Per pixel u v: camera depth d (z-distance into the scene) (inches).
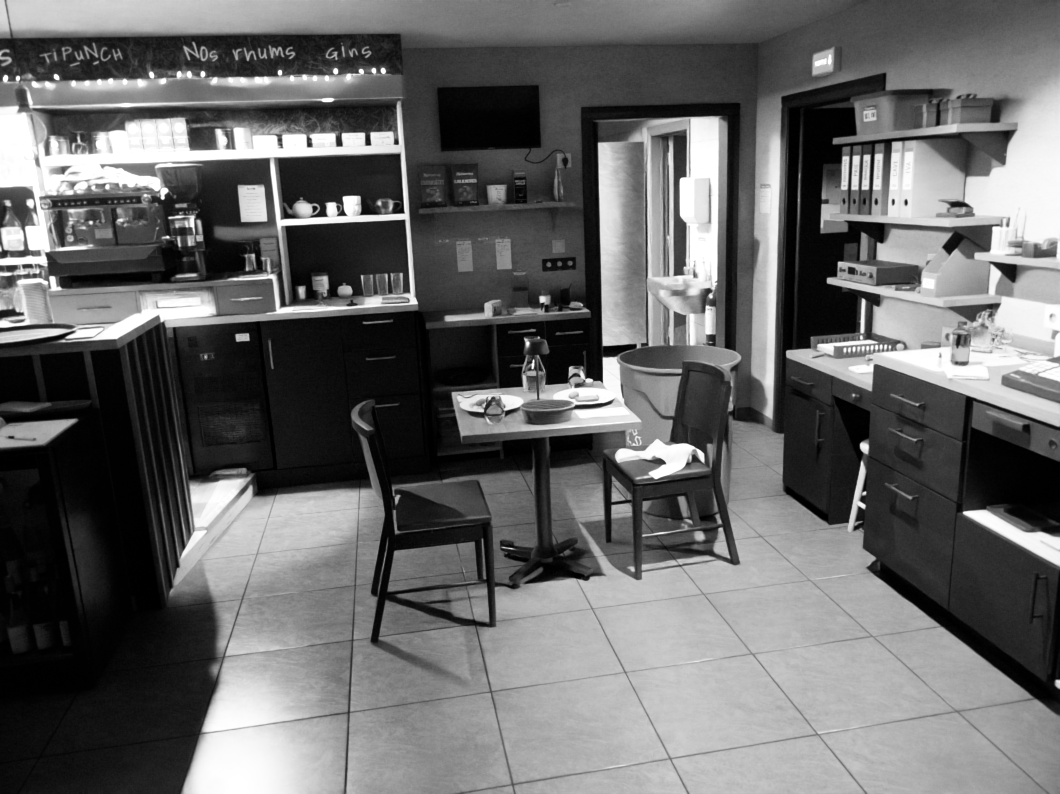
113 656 123.38
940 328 149.51
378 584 138.60
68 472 112.03
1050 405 98.83
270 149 184.11
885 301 165.22
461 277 209.05
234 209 195.67
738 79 210.47
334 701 110.19
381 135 190.15
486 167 204.11
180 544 148.35
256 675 116.92
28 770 99.28
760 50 208.36
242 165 193.83
